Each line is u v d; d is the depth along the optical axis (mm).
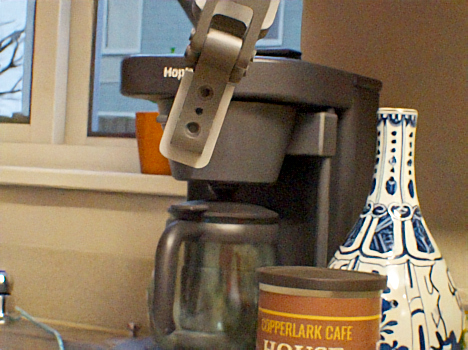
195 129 478
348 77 1120
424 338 964
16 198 1602
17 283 1570
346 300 859
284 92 1025
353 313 861
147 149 1478
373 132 1190
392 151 1016
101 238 1523
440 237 1279
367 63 1330
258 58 1019
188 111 470
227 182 1055
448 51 1280
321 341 856
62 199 1559
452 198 1273
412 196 1017
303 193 1158
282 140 1072
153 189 1445
